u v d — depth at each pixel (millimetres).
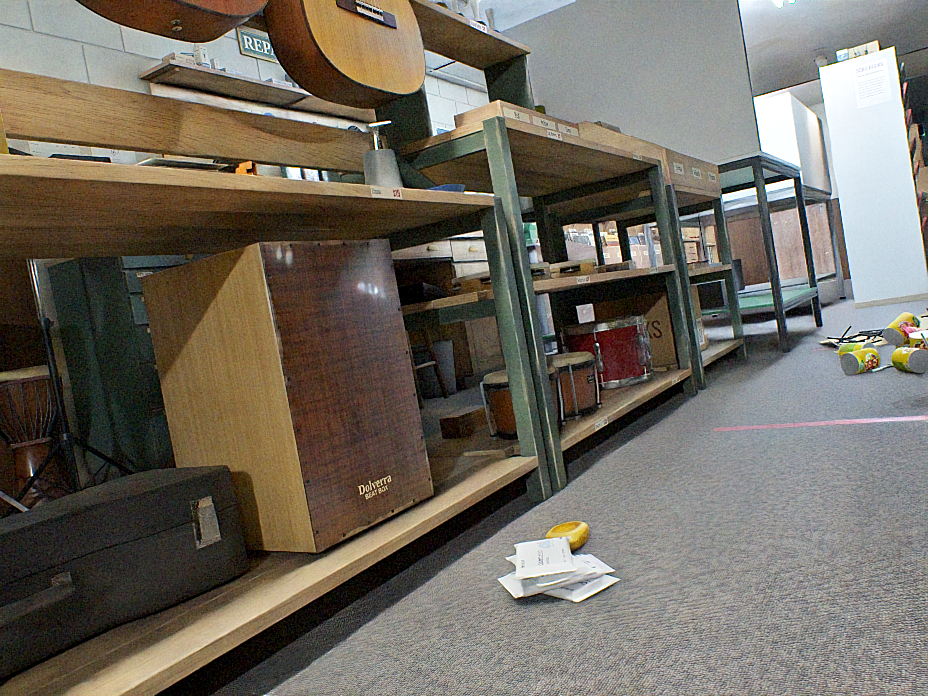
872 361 2532
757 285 6408
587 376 2021
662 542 1246
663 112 3593
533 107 2257
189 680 1030
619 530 1346
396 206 1379
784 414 2096
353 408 1231
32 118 1027
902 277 4984
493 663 925
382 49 1487
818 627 874
